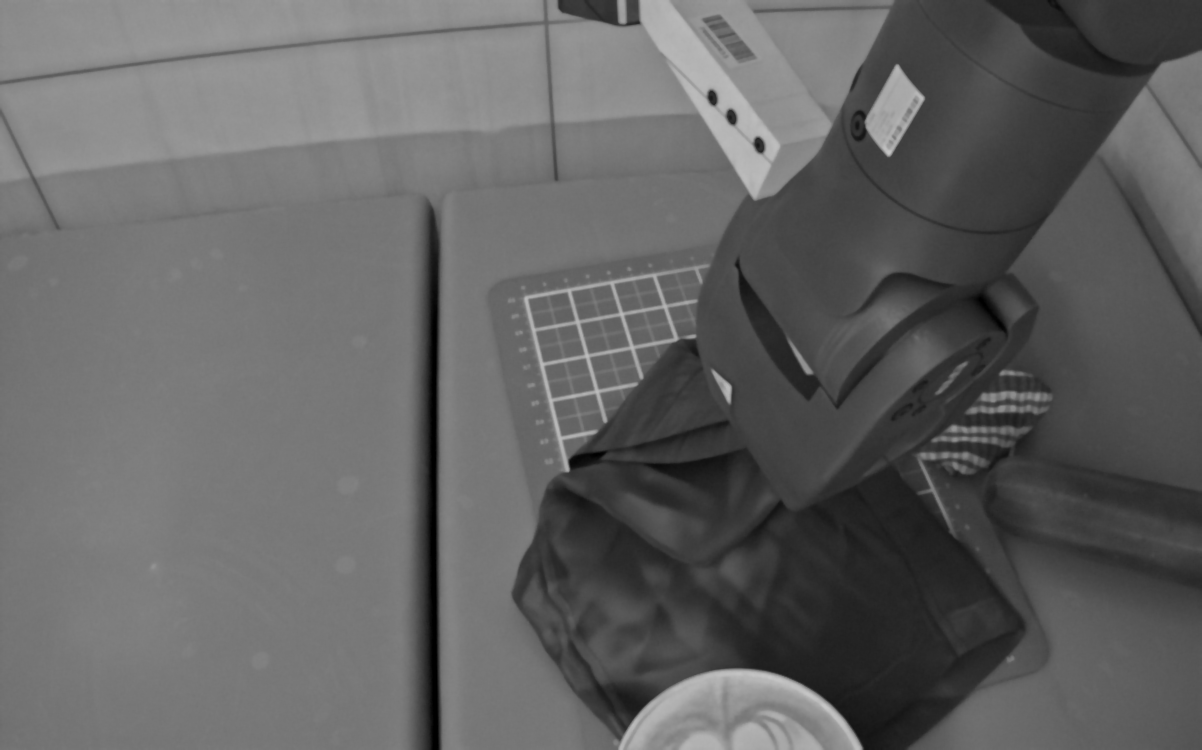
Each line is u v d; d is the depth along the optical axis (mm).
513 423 572
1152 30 212
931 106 252
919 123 257
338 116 759
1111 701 471
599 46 738
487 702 476
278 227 668
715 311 367
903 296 296
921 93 252
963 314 304
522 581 490
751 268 334
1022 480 500
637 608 472
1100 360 598
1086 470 505
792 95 311
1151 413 574
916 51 250
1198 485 544
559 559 487
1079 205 680
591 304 621
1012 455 553
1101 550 494
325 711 472
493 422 573
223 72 717
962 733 464
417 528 535
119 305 628
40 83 700
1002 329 320
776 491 399
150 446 563
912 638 482
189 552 523
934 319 303
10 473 551
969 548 520
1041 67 230
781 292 323
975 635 485
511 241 657
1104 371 593
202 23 684
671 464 493
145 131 746
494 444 564
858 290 296
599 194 683
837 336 308
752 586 473
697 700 380
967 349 304
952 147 254
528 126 786
